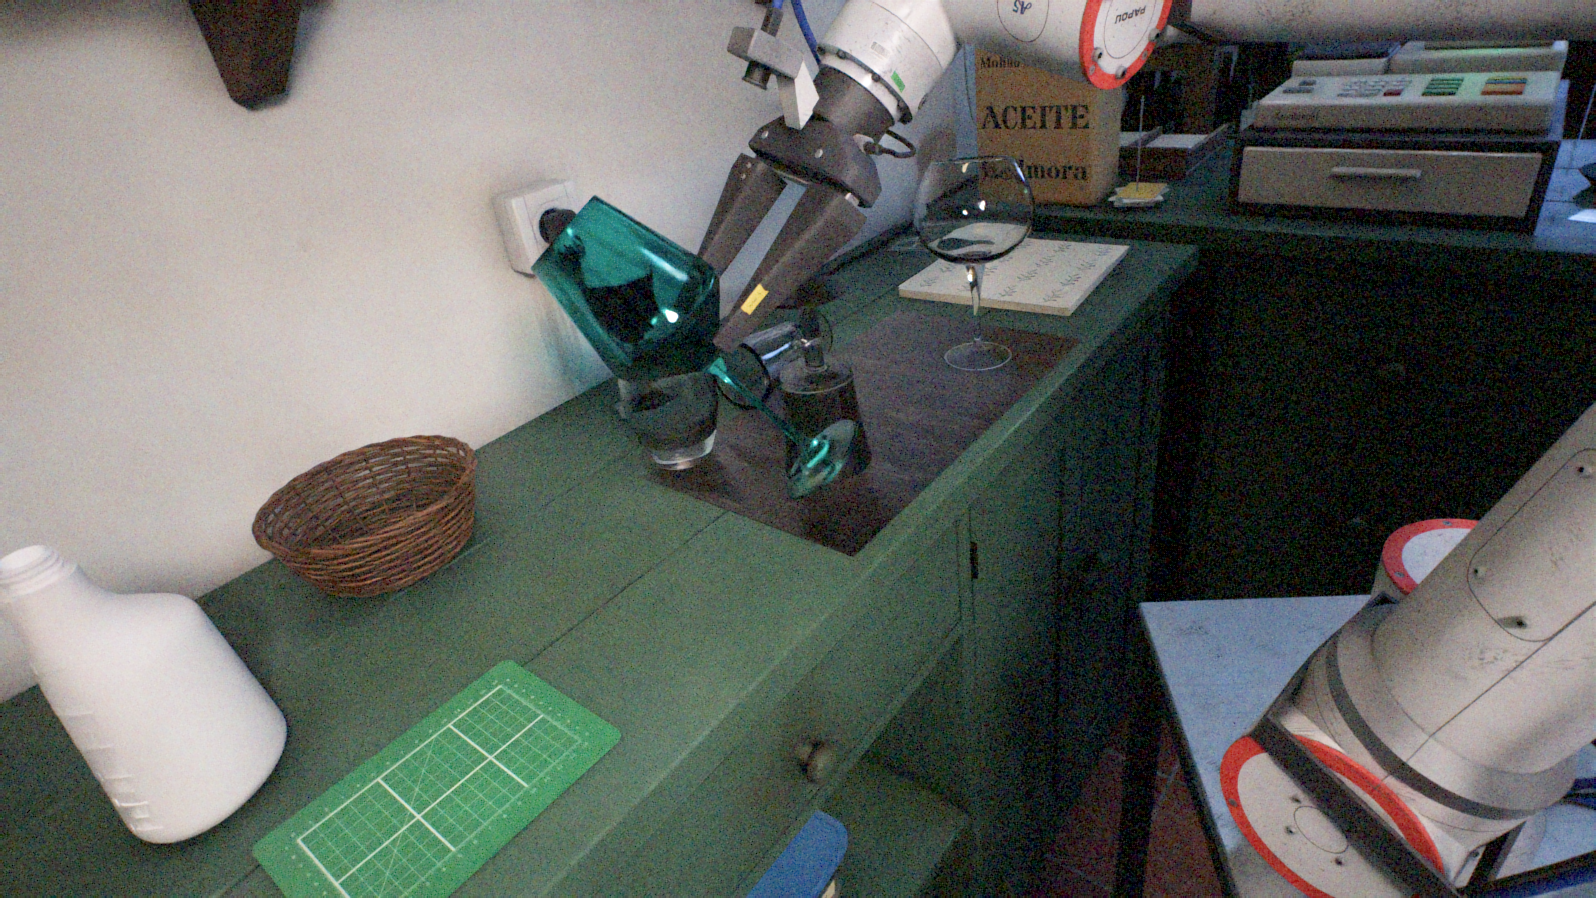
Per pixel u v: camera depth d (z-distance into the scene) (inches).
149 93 25.48
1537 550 13.55
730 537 28.29
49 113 23.86
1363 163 43.56
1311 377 48.81
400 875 18.54
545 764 20.73
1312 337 47.78
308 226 29.70
